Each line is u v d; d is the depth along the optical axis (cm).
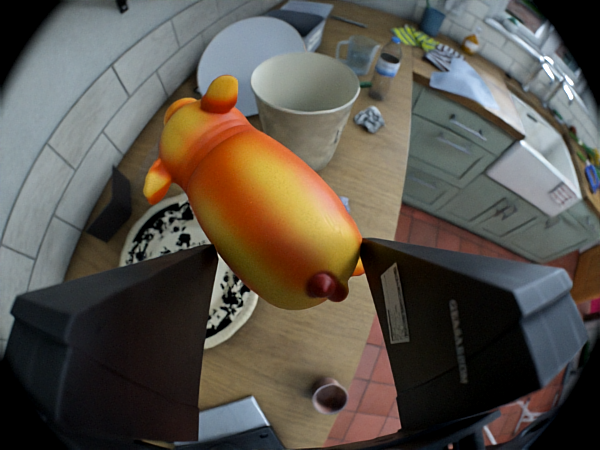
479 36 68.1
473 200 105.5
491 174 81.0
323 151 38.8
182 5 38.7
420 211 142.6
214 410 28.8
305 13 55.8
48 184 27.3
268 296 10.6
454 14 65.3
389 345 8.1
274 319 35.7
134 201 42.3
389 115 51.8
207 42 55.4
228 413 28.8
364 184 44.5
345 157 46.6
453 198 111.0
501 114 57.9
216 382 31.6
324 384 28.0
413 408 5.6
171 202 39.8
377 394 103.8
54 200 29.7
